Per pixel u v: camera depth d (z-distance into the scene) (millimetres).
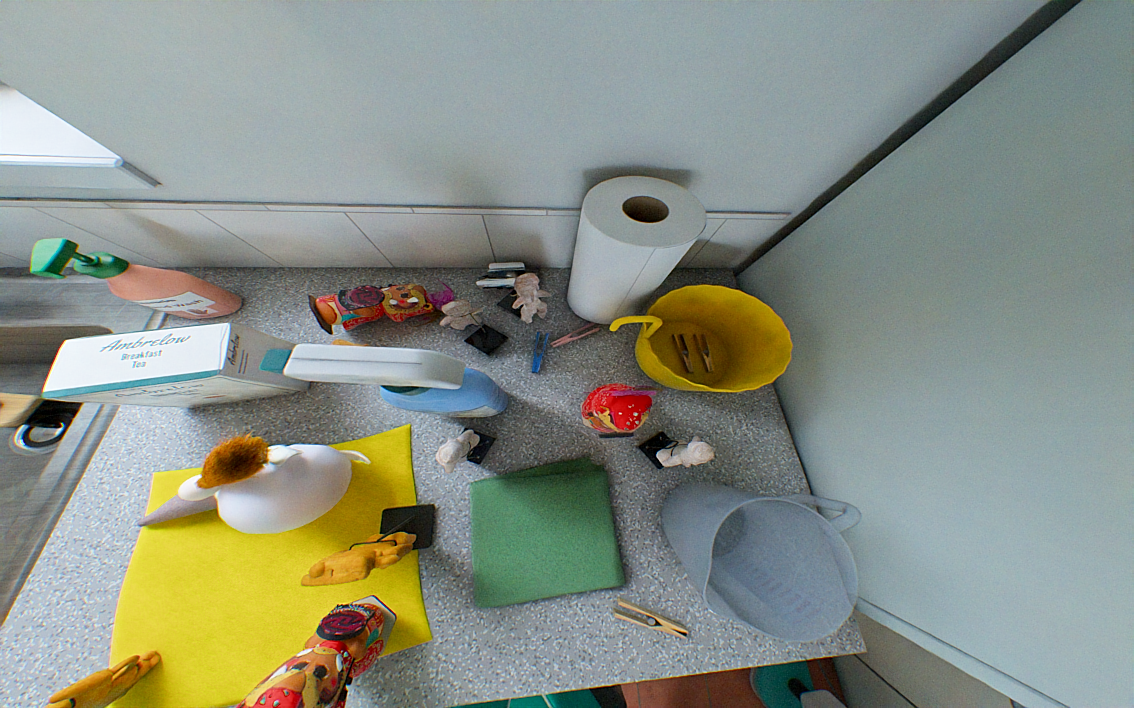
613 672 322
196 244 428
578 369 461
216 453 242
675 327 500
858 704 945
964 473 267
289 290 479
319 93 255
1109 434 198
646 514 387
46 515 338
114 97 251
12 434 508
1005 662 247
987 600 256
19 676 289
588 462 400
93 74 235
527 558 350
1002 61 256
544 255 497
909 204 300
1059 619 220
